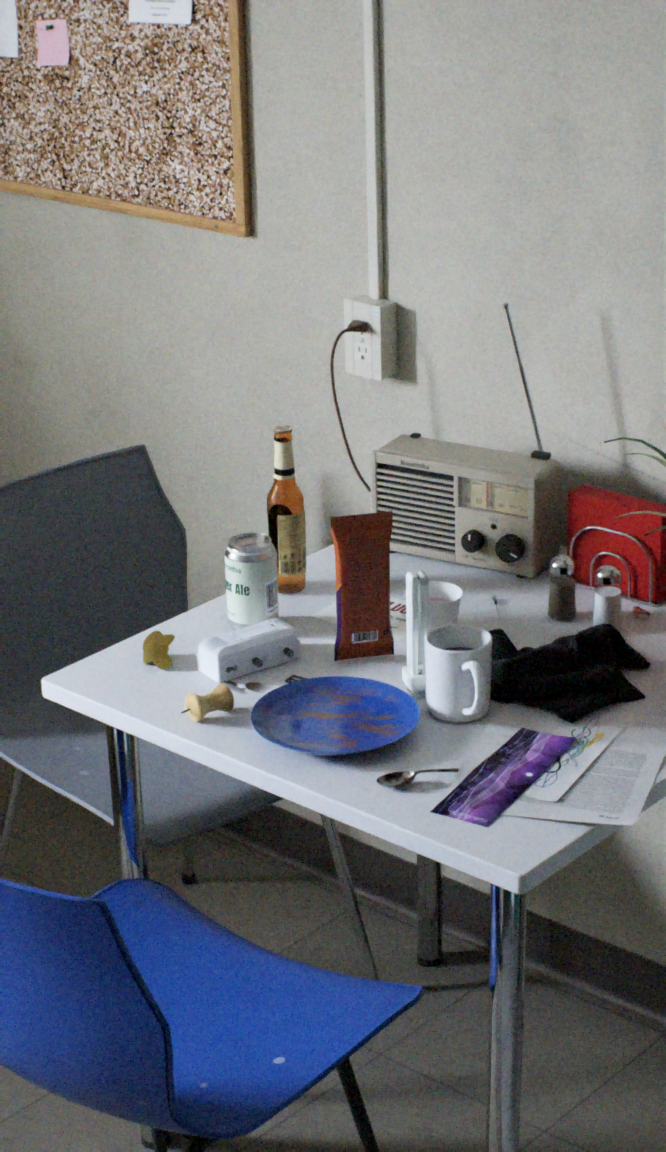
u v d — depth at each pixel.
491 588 2.955
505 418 3.110
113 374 3.646
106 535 3.323
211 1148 3.016
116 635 3.359
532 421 2.965
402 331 3.187
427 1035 3.260
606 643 2.670
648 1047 3.209
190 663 2.764
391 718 2.595
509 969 2.414
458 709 2.586
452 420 3.178
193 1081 2.428
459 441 3.182
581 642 2.671
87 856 3.770
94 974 2.176
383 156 3.102
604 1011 3.302
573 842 2.338
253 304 3.374
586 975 3.351
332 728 2.580
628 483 2.999
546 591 2.941
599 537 2.915
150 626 3.386
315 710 2.624
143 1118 2.289
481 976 3.403
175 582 3.401
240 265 3.365
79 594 3.314
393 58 3.030
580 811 2.395
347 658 2.762
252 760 2.525
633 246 2.865
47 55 3.482
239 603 2.814
